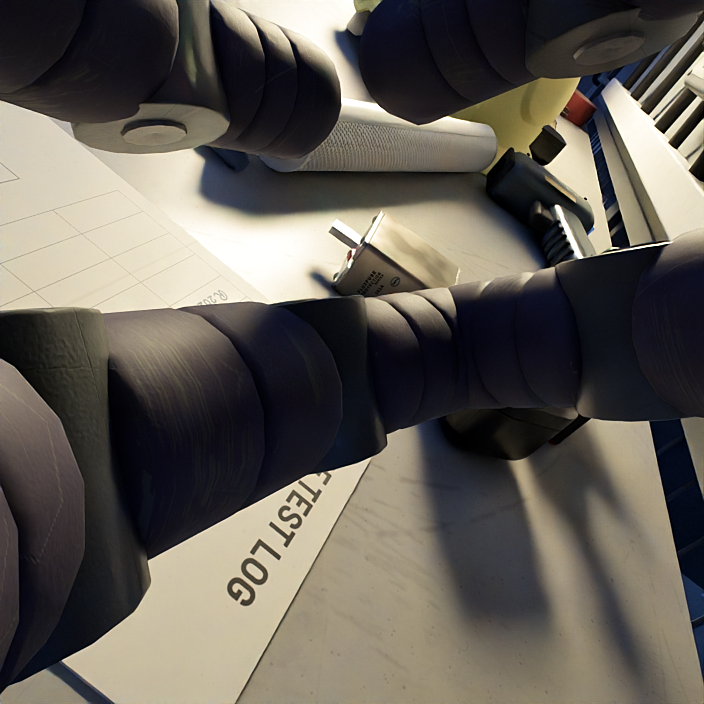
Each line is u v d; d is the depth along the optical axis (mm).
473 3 75
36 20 53
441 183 491
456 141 460
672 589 279
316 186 352
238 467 52
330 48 576
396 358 76
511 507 251
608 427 359
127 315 52
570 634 220
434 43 80
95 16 57
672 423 2987
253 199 300
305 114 92
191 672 138
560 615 223
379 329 76
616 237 854
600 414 73
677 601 275
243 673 144
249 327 59
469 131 482
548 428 246
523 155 535
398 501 215
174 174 274
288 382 58
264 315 63
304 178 350
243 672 144
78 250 206
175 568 152
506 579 220
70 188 225
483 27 76
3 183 207
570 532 263
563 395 78
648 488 335
